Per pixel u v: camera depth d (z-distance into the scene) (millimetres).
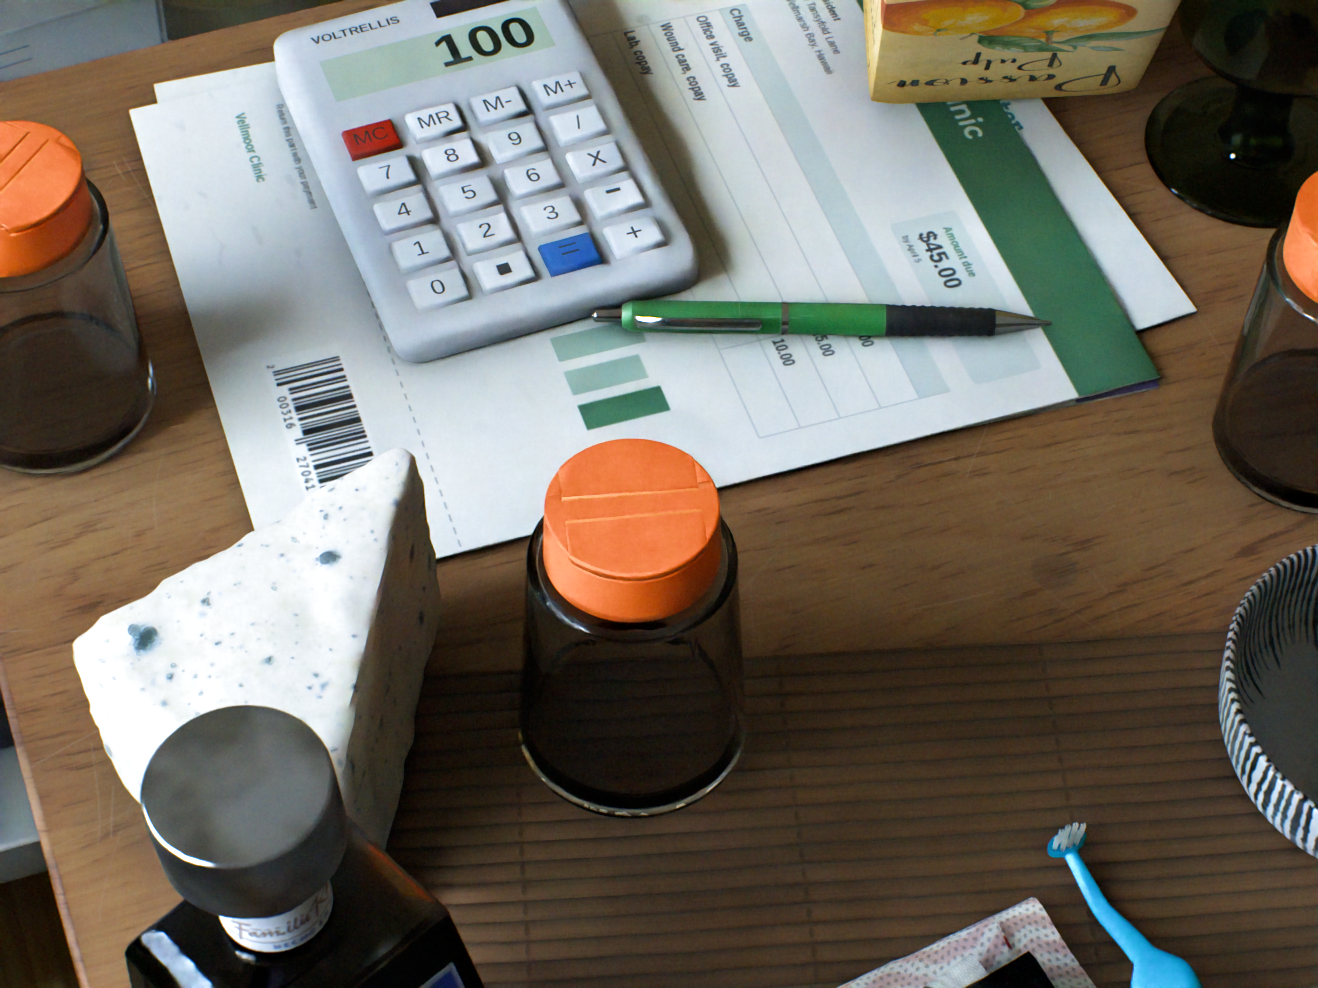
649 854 785
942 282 921
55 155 812
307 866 583
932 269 924
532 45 959
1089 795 800
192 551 849
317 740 590
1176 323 917
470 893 775
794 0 1004
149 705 734
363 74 948
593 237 911
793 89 975
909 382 894
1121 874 784
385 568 760
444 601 841
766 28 994
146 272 920
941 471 876
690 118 965
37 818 790
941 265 925
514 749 805
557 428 879
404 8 968
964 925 773
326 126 934
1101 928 773
